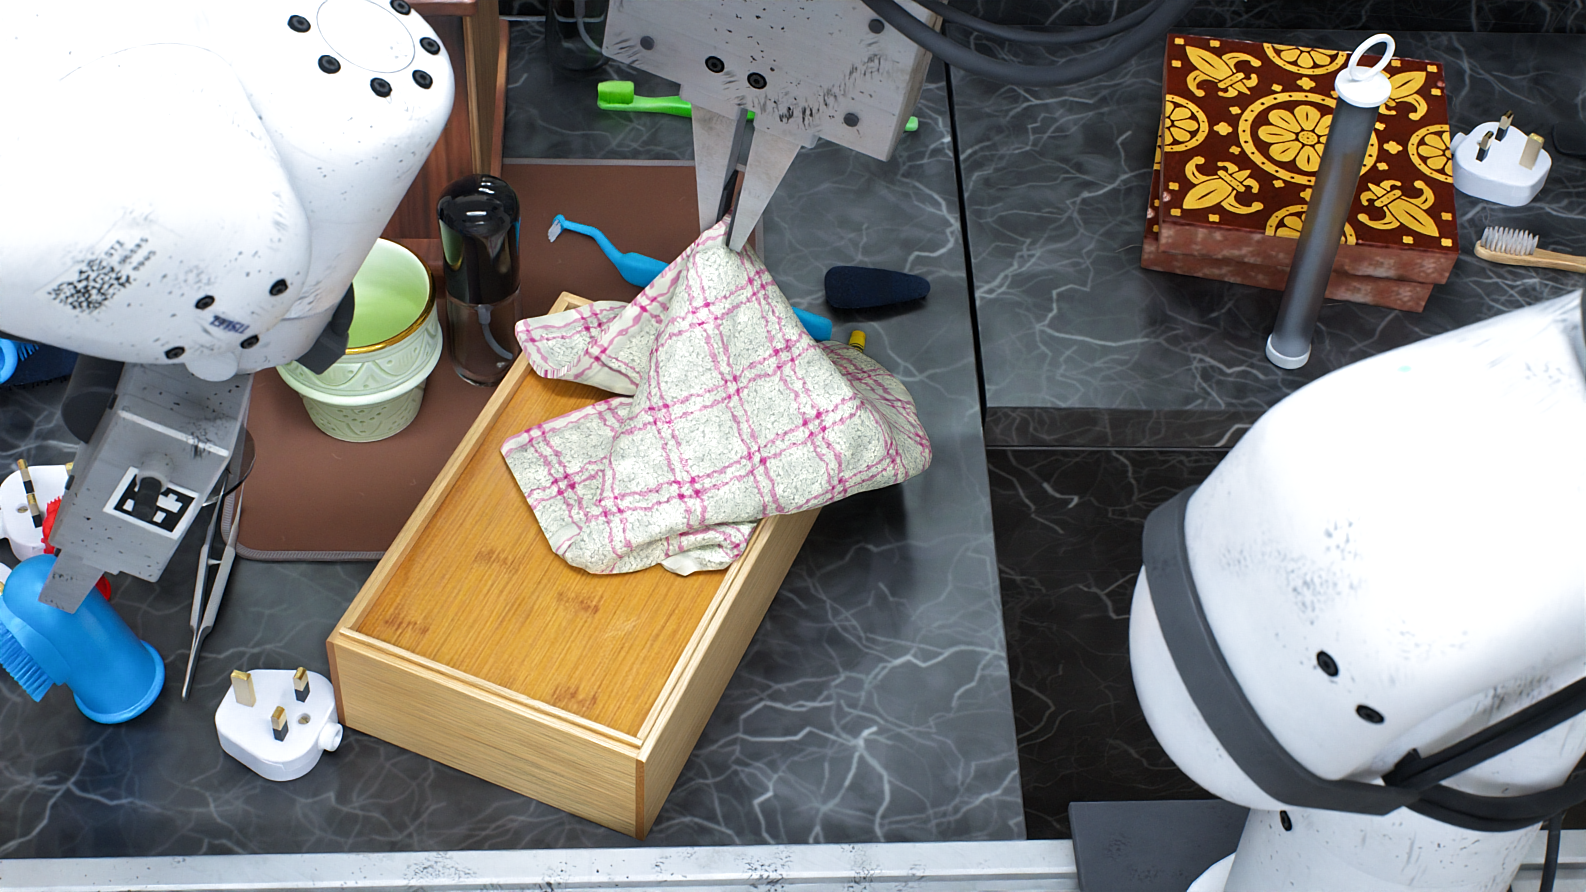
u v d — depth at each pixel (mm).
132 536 912
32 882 1009
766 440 1089
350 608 1077
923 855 1035
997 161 1380
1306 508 654
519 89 1403
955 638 1161
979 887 1034
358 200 829
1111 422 1269
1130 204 1362
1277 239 1282
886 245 1333
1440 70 1369
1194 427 1274
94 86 751
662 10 974
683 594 1095
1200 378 1278
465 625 1079
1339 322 1309
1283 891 892
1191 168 1308
